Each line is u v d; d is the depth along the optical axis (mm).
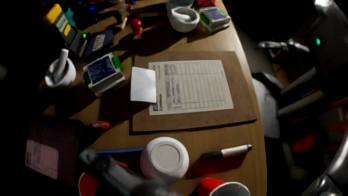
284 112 785
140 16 437
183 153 230
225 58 379
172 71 356
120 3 498
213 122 305
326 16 288
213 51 388
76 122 280
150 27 430
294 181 841
